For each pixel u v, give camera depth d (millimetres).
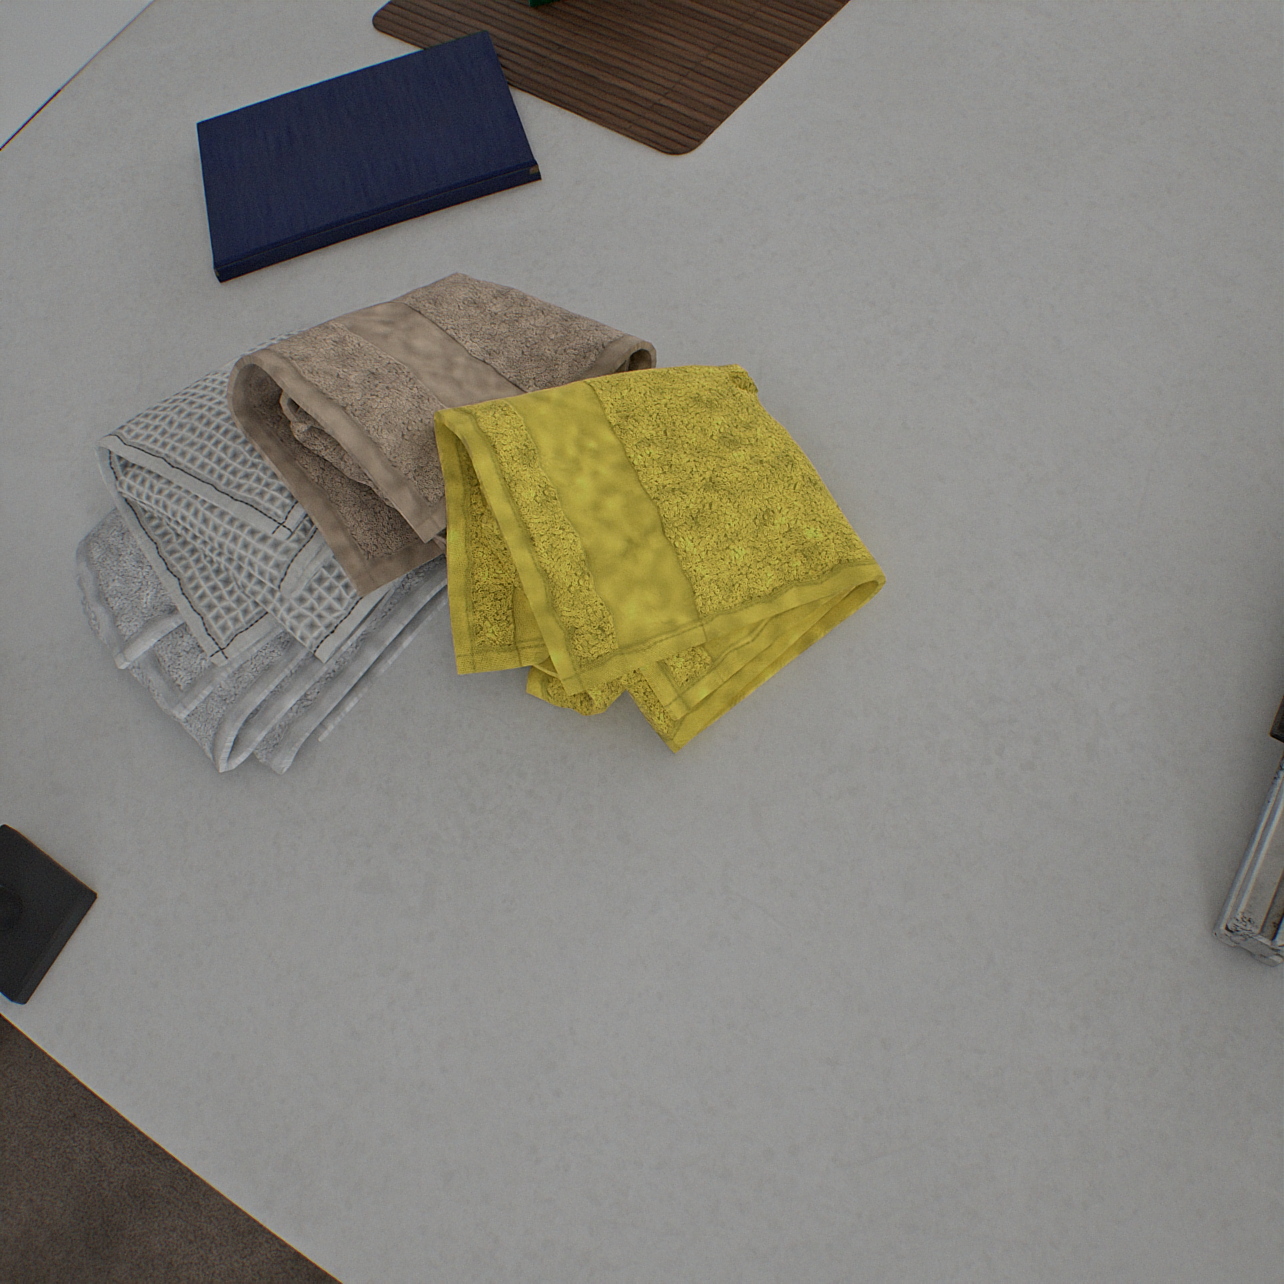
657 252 641
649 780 519
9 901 494
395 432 528
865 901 489
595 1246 441
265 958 499
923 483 568
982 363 594
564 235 652
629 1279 435
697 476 523
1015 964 473
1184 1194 428
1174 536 546
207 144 695
